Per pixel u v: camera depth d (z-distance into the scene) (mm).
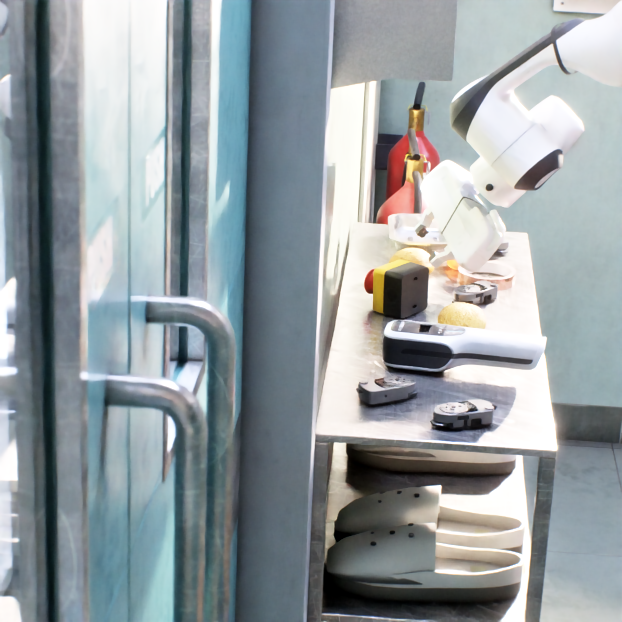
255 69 1842
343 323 2431
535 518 2086
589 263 3924
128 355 1174
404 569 2195
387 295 2454
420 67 2023
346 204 2704
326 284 2254
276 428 1993
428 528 2217
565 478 3885
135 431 1219
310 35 1824
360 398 2160
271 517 2035
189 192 1526
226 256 1728
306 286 1927
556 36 2351
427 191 2659
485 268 2667
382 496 2340
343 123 2430
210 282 1607
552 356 4013
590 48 2317
